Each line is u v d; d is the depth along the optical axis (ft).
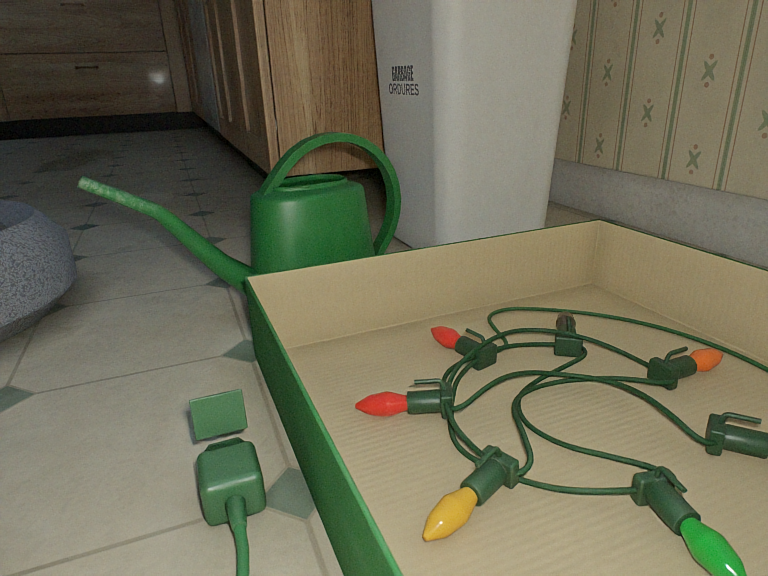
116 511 1.205
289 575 1.036
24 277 1.986
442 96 2.284
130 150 7.515
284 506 1.203
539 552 1.055
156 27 9.618
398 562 1.044
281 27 2.984
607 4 3.132
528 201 2.595
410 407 1.447
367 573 0.836
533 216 2.640
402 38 2.481
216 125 6.000
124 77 9.692
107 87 9.647
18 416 1.563
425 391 1.461
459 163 2.385
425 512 1.160
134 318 2.183
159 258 2.909
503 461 1.181
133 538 1.132
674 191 2.897
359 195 2.104
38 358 1.891
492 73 2.275
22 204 2.451
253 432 1.457
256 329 1.670
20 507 1.226
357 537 0.857
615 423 1.427
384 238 2.337
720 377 1.618
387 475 1.271
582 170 3.524
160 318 2.175
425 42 2.283
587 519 1.128
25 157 7.165
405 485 1.238
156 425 1.501
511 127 2.407
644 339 1.857
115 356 1.886
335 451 0.919
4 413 1.580
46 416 1.559
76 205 4.242
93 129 9.994
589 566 1.022
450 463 1.302
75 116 9.614
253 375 1.736
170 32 9.723
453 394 1.541
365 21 3.139
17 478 1.317
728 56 2.526
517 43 2.266
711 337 1.854
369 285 1.926
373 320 1.982
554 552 1.054
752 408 1.469
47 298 2.103
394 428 1.438
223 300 2.330
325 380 1.675
